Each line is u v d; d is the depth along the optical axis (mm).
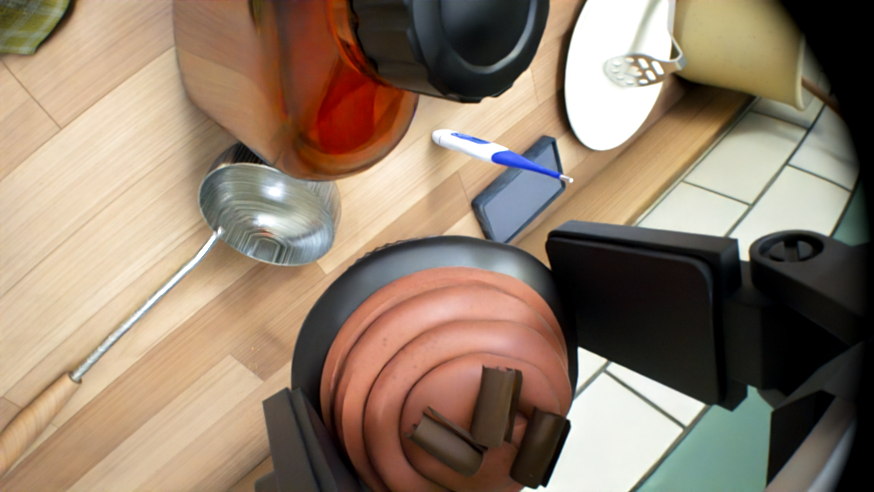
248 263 295
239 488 386
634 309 78
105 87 204
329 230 267
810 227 326
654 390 307
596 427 308
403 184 332
